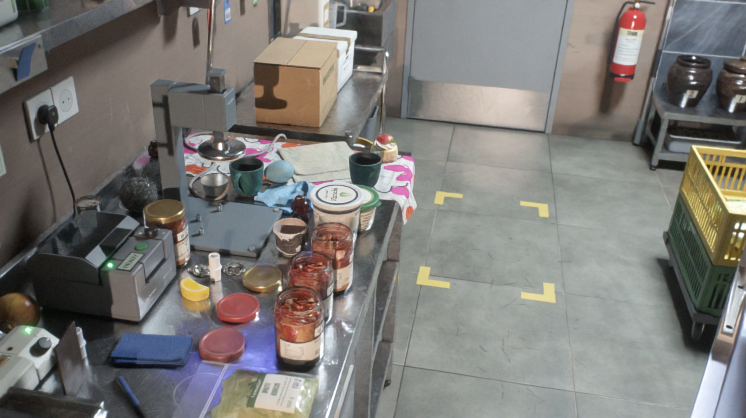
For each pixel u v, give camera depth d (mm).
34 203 1482
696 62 4021
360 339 1720
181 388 1174
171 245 1408
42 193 1506
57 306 1329
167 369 1212
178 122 1487
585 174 4011
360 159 1844
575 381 2501
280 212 1685
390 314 2284
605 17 4134
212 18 1440
